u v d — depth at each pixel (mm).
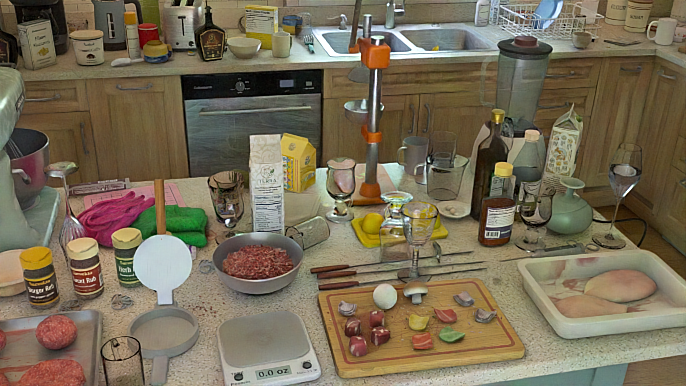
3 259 1489
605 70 3378
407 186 1938
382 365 1244
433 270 1561
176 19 3018
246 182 1869
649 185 3564
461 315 1382
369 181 1814
